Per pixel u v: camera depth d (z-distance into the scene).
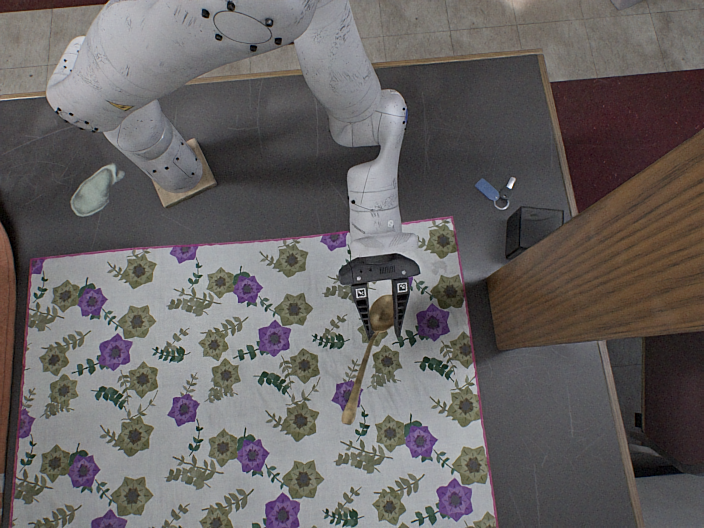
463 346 0.809
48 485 0.767
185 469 0.769
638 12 2.034
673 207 0.338
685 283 0.333
